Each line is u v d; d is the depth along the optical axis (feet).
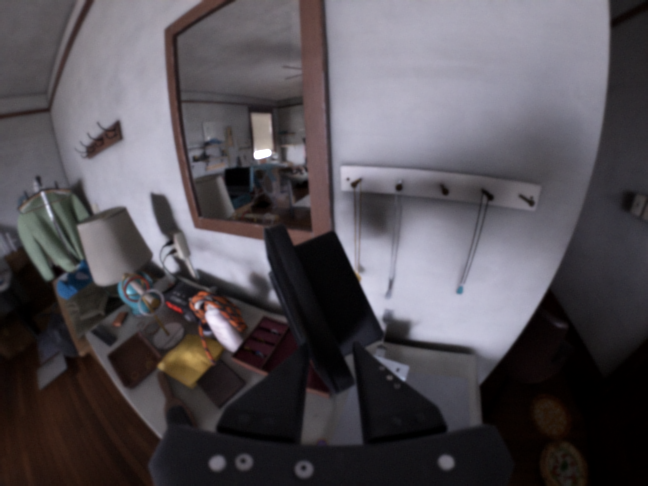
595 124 0.650
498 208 1.099
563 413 2.137
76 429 1.810
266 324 1.683
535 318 1.860
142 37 1.355
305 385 0.357
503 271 1.237
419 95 1.005
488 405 2.865
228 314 1.577
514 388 3.007
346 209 1.473
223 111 1.411
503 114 0.875
